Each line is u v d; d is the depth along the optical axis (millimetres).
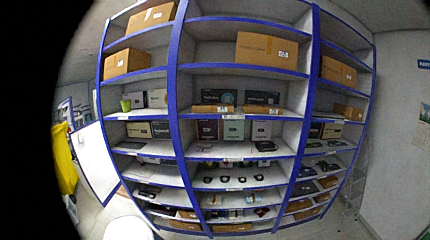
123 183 501
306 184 1076
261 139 863
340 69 603
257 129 831
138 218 368
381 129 985
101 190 542
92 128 548
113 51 287
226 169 883
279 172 906
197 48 630
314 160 1100
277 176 858
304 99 650
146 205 721
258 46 486
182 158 556
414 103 519
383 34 660
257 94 760
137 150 513
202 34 516
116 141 500
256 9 542
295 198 915
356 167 1263
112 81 313
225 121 770
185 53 499
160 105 638
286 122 893
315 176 863
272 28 467
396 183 680
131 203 875
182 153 547
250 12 579
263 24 435
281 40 495
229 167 909
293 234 1041
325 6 650
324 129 967
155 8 262
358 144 853
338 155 1125
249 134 916
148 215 707
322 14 470
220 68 500
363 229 871
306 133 663
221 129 857
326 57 561
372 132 1120
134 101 560
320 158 1140
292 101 795
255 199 860
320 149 808
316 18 443
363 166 1217
